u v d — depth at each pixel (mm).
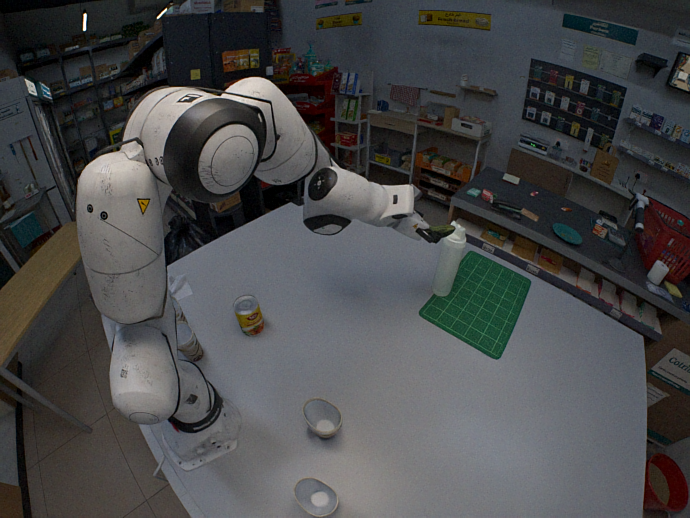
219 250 1109
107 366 1332
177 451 439
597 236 981
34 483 634
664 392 704
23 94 1297
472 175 2475
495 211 1100
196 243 1568
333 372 705
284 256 1083
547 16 1473
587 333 746
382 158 3096
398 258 1080
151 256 260
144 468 906
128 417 258
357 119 2968
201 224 1678
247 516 393
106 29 3623
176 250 1497
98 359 1356
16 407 862
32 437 808
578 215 1136
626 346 671
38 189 1671
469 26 1994
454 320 836
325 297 919
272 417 595
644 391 520
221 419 498
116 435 1001
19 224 1352
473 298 908
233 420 547
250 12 1627
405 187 564
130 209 215
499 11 1722
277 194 2579
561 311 839
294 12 3113
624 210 1741
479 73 2226
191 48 1474
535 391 614
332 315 860
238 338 777
